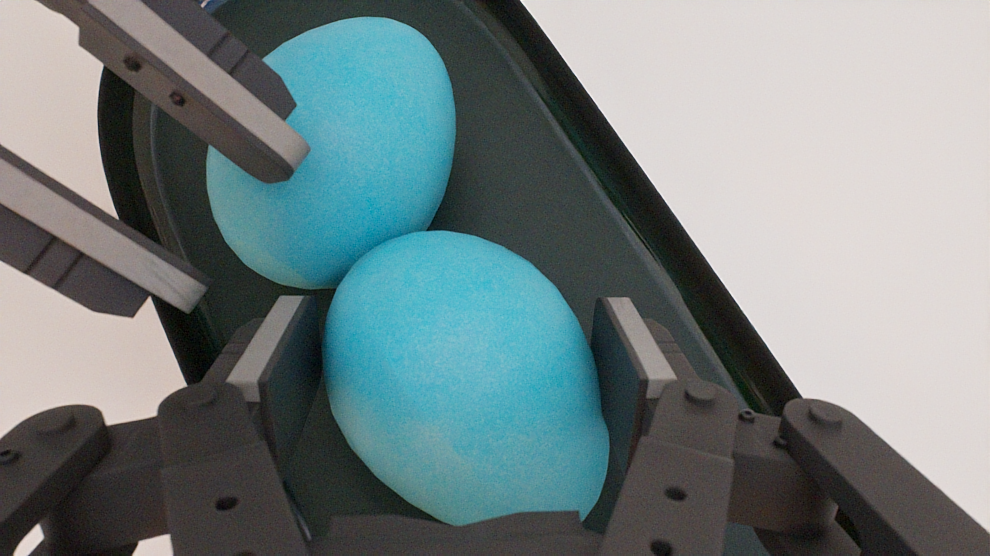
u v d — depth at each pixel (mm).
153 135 196
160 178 192
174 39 91
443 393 114
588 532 74
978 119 202
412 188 146
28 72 208
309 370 129
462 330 116
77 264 91
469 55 205
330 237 139
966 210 192
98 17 85
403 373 115
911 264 187
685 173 196
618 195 188
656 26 212
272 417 103
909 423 173
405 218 148
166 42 91
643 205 181
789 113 202
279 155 102
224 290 181
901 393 175
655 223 180
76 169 197
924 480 82
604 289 181
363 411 120
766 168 196
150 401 175
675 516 68
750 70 207
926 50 210
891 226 190
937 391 176
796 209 192
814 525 96
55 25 213
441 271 123
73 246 90
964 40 211
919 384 176
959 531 74
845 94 204
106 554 89
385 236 147
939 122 201
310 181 133
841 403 175
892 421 173
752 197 193
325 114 133
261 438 102
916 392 175
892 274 186
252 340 112
